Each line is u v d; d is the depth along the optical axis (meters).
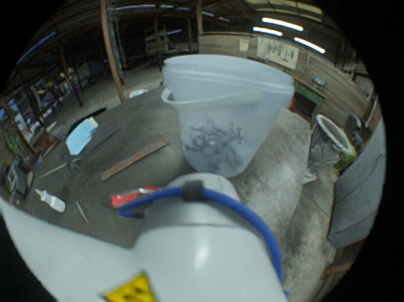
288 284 0.333
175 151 0.295
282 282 0.376
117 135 0.354
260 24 3.134
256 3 1.448
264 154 0.276
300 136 0.321
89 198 0.211
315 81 1.011
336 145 0.459
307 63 1.037
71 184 0.232
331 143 0.516
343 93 0.672
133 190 0.207
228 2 1.650
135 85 3.438
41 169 0.266
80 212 0.185
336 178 0.877
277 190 0.210
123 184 0.239
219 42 2.159
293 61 1.257
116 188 0.232
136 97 0.560
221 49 2.279
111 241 0.156
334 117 1.098
